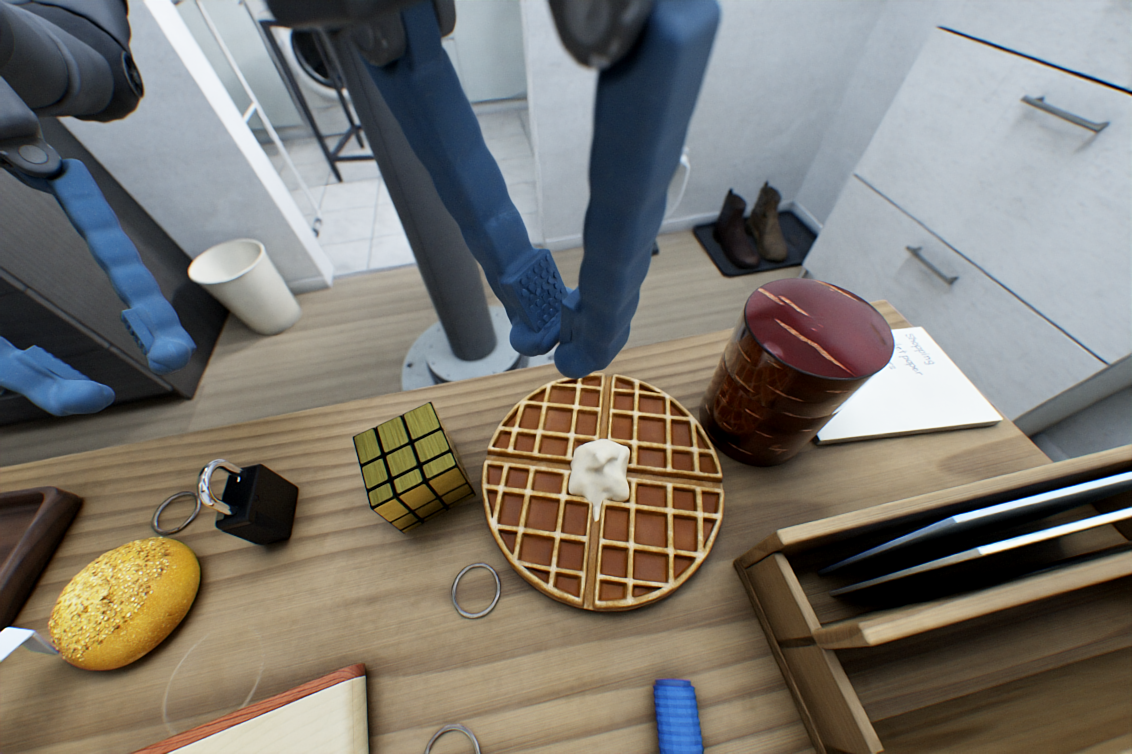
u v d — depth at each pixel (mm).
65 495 297
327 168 2367
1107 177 749
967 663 220
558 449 307
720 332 388
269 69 2282
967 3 905
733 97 1446
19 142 203
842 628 171
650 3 69
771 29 1303
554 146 1451
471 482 307
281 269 1607
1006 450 304
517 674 235
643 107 78
